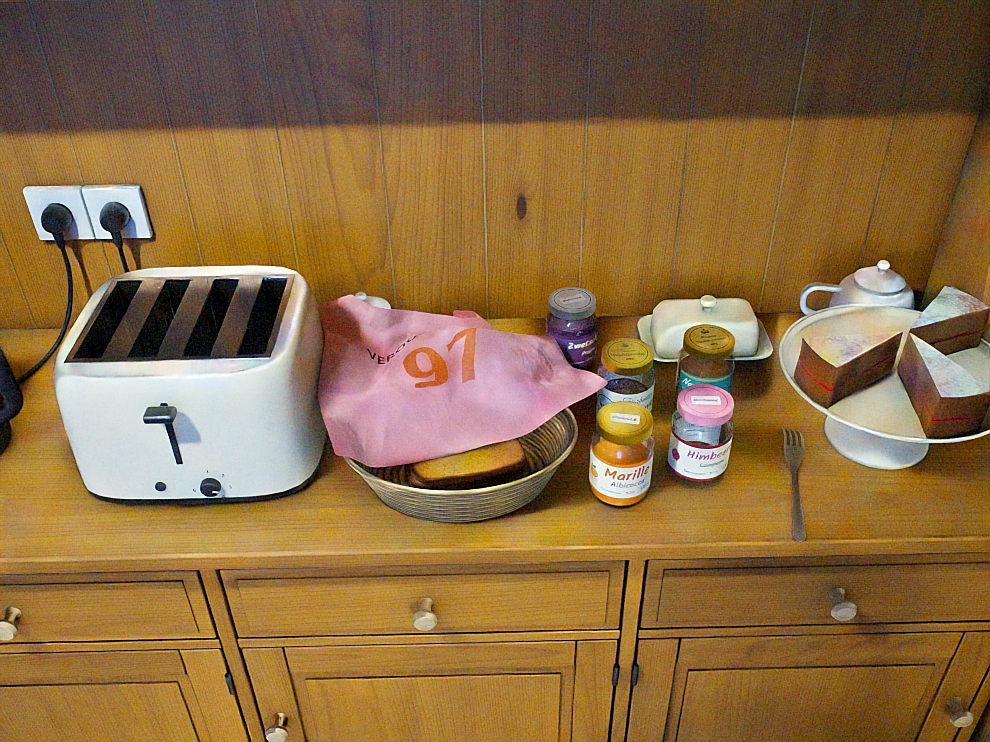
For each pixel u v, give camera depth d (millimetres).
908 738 1388
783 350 1196
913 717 1356
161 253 1386
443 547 1090
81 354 1095
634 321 1453
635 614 1199
